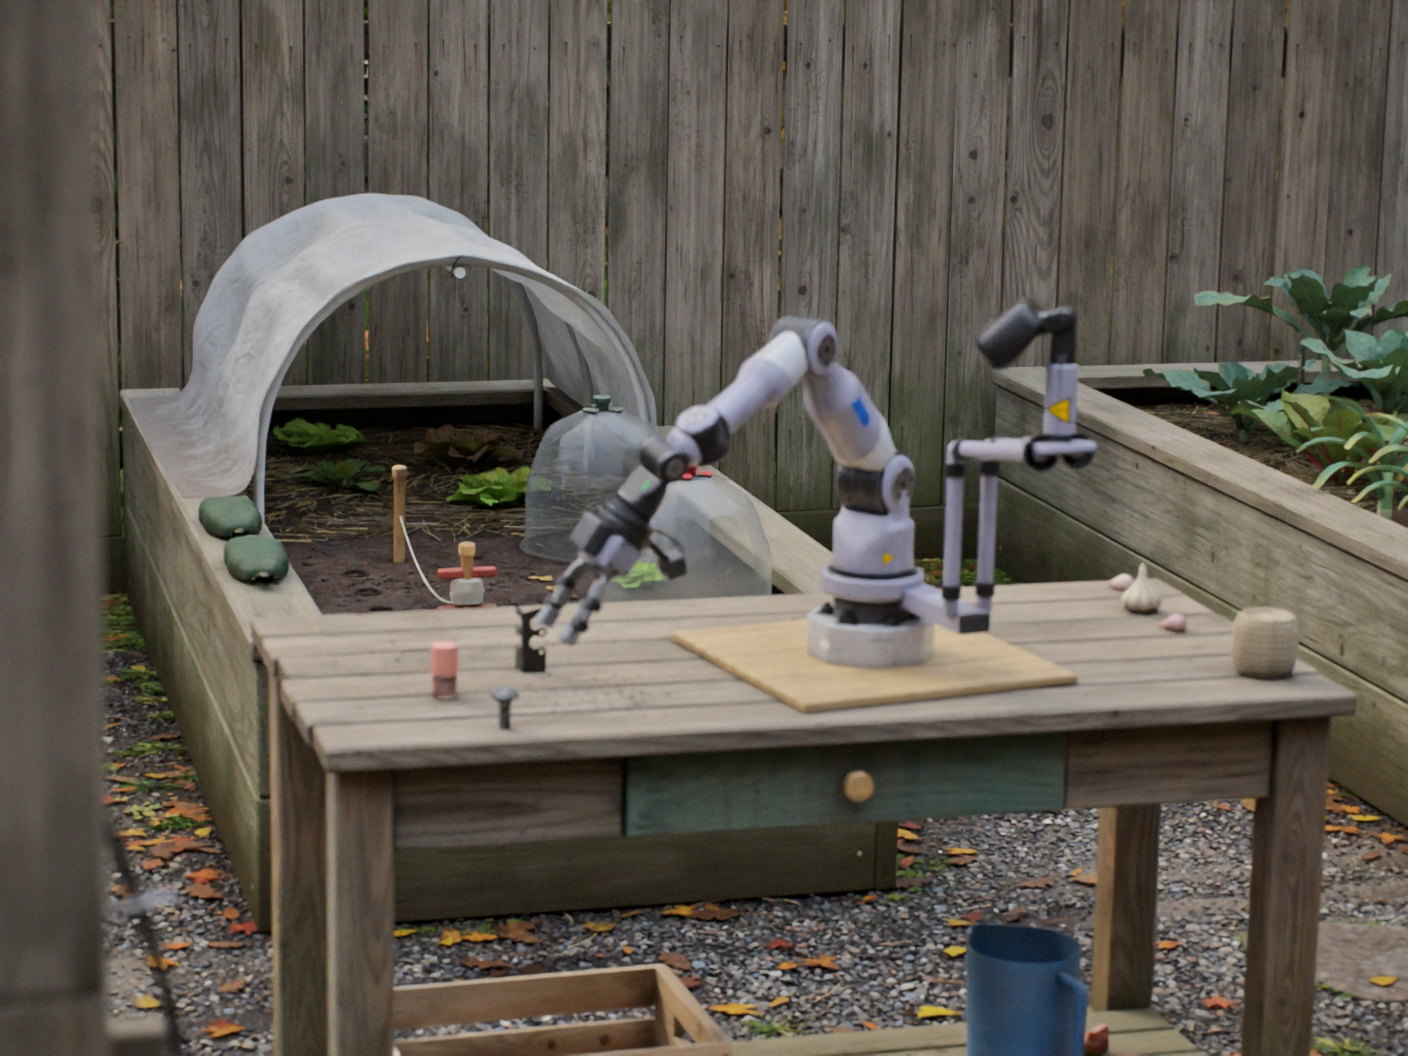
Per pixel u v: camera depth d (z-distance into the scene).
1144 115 7.997
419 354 7.642
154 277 7.441
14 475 1.247
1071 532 7.506
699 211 7.748
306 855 3.920
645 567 5.975
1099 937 4.272
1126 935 4.237
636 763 3.514
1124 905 4.227
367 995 3.478
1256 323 8.192
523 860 5.338
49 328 1.238
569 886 5.369
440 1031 4.844
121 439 7.518
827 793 3.581
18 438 1.244
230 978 5.052
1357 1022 4.964
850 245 7.866
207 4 7.345
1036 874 5.645
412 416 7.556
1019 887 5.560
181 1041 1.420
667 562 3.486
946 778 3.615
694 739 3.480
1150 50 7.965
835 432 3.638
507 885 5.339
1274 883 3.743
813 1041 4.117
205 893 5.430
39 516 1.252
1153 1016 4.228
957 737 3.608
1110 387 7.905
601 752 3.455
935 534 8.081
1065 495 7.539
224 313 7.174
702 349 7.822
